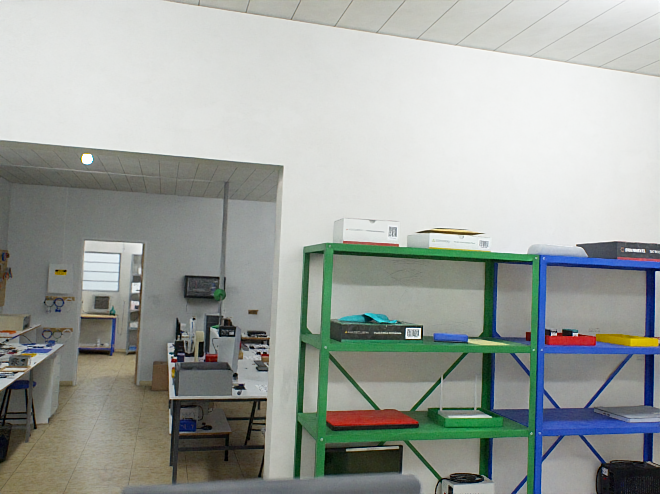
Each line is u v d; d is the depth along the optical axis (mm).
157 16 2574
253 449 5881
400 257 2809
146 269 8975
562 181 3067
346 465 2510
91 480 4832
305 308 2688
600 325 3094
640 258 2756
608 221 3130
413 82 2873
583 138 3110
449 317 2875
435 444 2832
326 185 2741
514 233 2984
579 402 3044
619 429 2635
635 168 3187
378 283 2788
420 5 2527
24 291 8533
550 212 3042
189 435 5409
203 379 4329
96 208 8825
